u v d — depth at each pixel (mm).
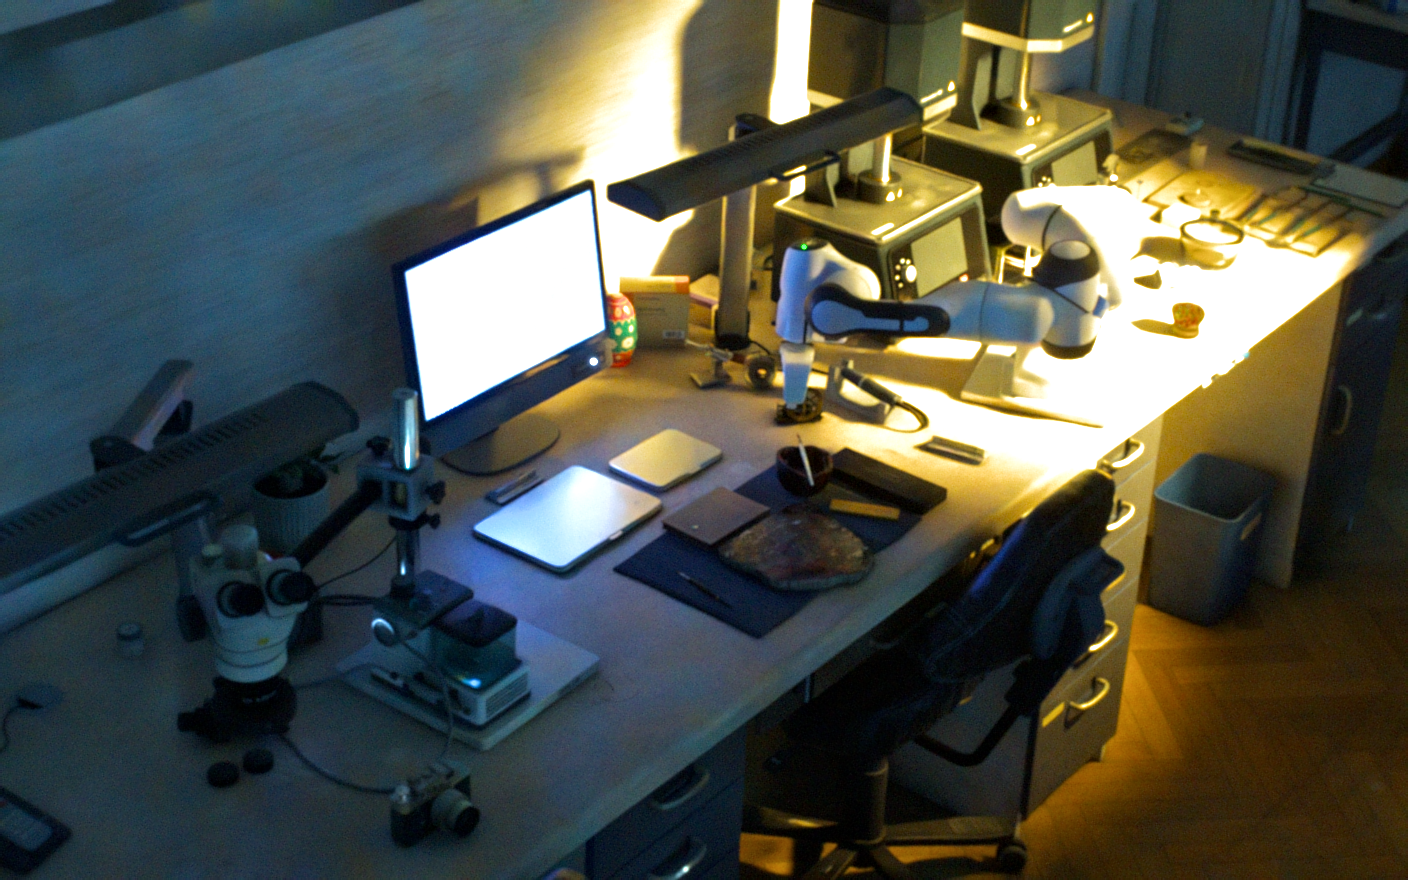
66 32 2550
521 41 4252
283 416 3059
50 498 2857
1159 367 4677
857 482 4203
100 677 3618
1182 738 5204
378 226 4107
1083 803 4986
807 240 4230
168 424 3419
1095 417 4443
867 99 4084
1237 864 4827
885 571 3971
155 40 2618
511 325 4156
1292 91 7272
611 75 4498
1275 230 5296
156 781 3397
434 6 4038
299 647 3709
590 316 4323
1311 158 5649
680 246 4872
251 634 2959
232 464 2970
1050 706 4722
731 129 4243
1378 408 5808
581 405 4447
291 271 3969
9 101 2486
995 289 4097
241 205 3825
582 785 3427
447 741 3415
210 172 3746
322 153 3936
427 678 3514
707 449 4289
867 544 4035
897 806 4953
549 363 4257
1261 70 7013
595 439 4333
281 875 3226
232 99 3733
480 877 3238
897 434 4394
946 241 4783
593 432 4356
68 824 3305
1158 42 7173
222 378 3920
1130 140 5746
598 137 4528
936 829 4698
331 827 3321
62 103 2543
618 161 4605
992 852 4831
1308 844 4893
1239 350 4840
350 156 3992
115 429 3088
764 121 3983
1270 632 5592
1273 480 5611
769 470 4246
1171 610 5630
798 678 3753
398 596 3531
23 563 2753
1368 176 5587
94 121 3523
